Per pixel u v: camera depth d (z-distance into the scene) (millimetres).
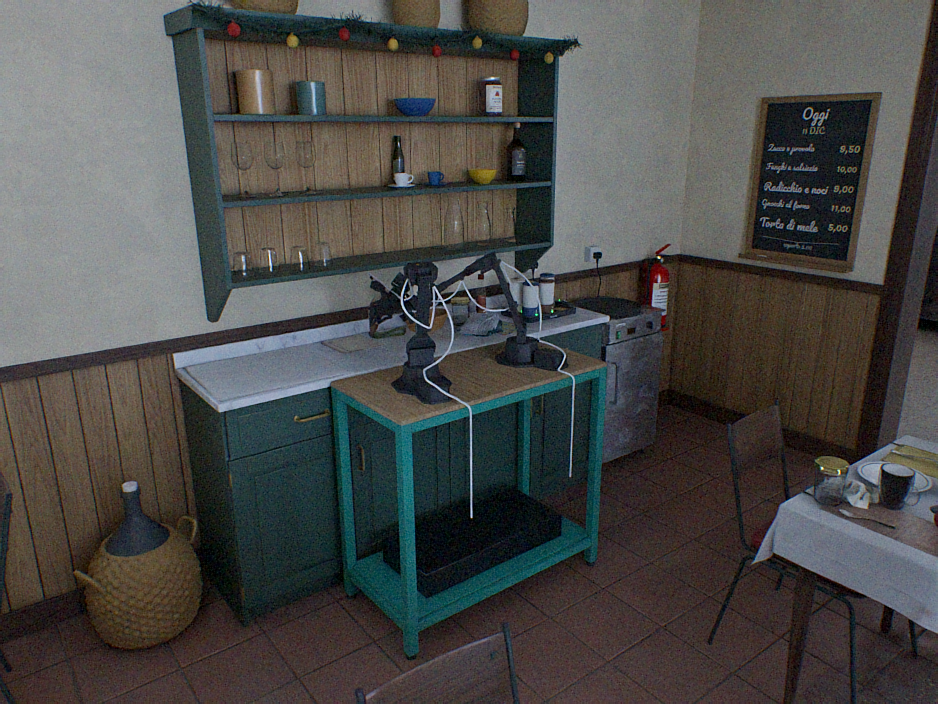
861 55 3562
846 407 3945
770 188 4038
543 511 3058
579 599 2892
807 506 2098
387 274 3319
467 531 2909
